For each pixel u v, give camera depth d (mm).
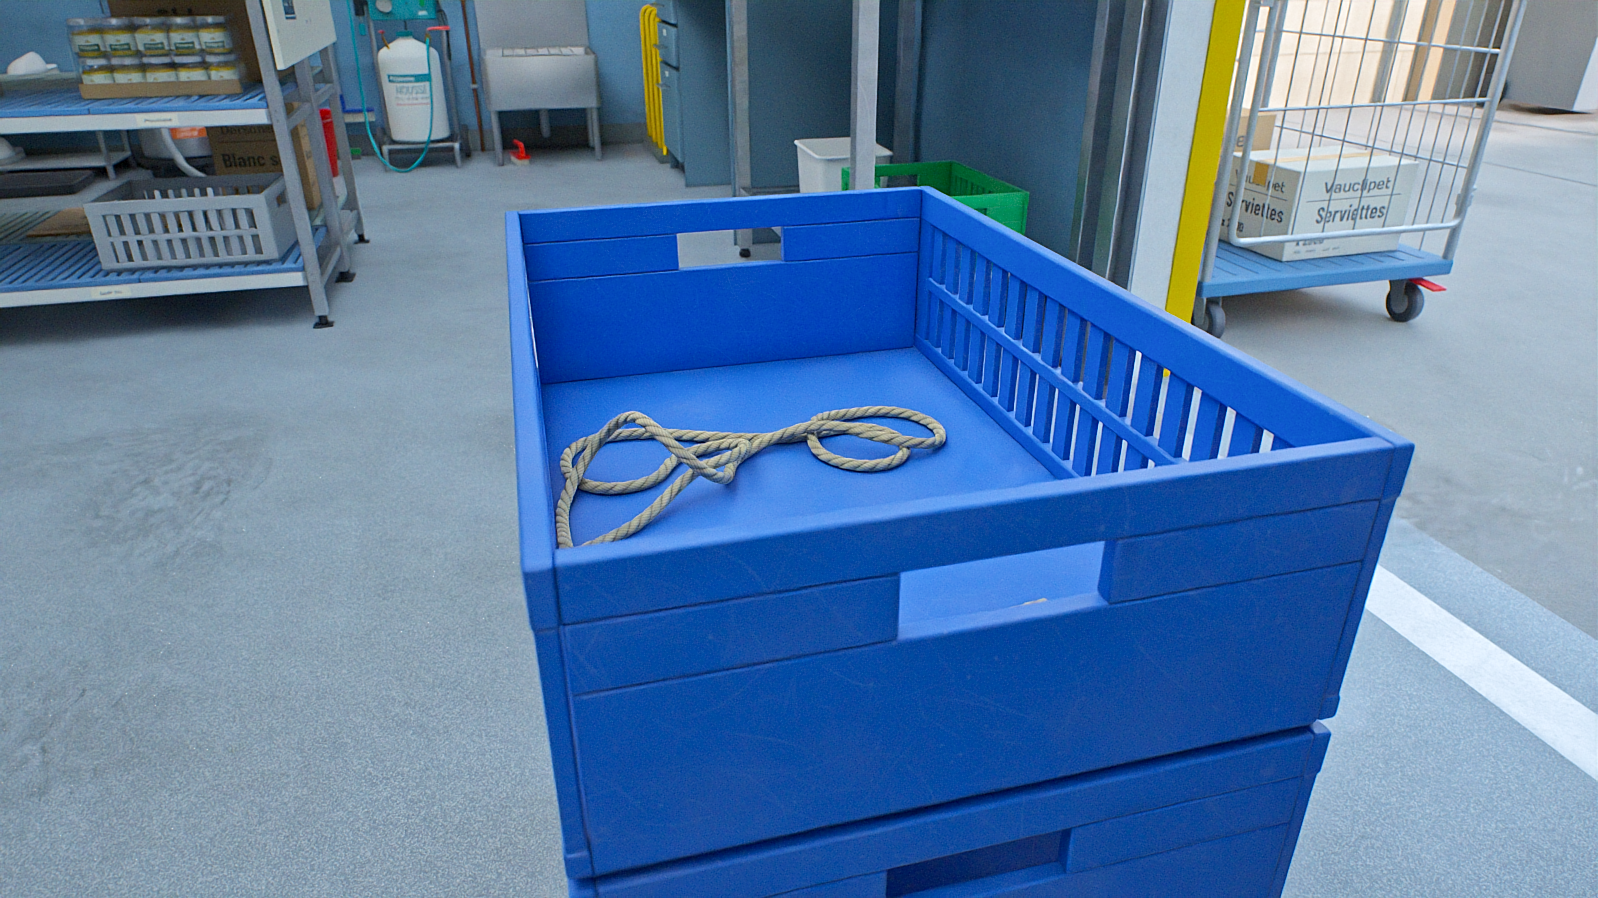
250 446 1968
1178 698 495
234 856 1072
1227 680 499
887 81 3211
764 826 459
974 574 661
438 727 1250
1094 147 2096
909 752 463
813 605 413
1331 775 1173
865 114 1941
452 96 4653
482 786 1161
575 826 431
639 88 5007
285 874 1051
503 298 2811
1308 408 512
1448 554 1602
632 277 933
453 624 1443
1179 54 1934
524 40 4771
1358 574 492
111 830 1104
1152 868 547
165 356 2412
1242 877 573
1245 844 560
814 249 968
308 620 1452
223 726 1253
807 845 471
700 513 734
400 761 1198
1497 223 3551
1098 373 708
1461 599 1490
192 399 2177
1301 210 2449
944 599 636
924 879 651
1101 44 2011
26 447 1967
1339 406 501
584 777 420
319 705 1288
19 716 1271
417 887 1036
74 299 2428
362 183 4235
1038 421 803
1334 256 2549
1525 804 1132
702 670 412
